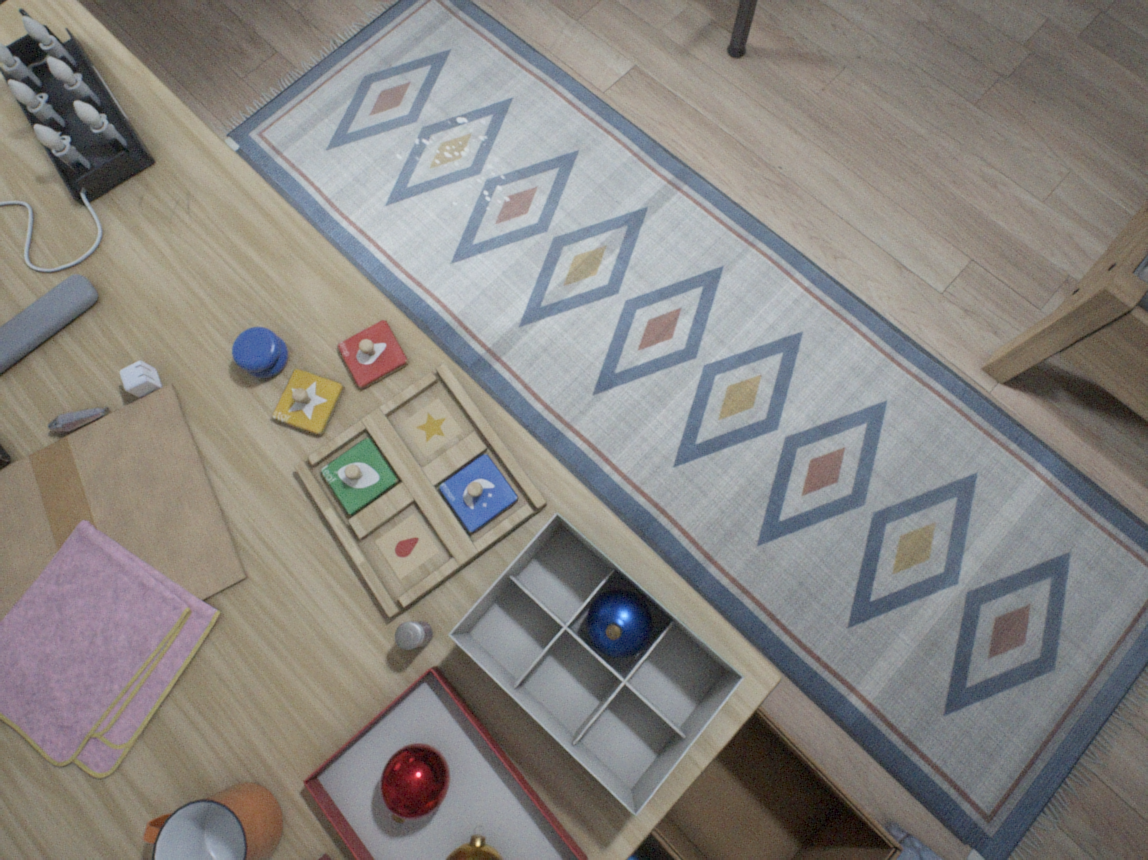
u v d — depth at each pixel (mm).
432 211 1670
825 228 1626
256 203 835
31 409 769
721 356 1538
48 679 673
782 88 1744
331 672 678
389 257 1639
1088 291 1205
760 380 1519
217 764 657
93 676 675
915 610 1371
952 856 1250
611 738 650
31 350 784
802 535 1420
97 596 695
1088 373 1295
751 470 1465
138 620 686
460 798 639
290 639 688
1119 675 1322
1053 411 1481
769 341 1545
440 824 634
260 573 708
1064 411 1480
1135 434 1461
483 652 657
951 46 1764
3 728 673
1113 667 1327
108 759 659
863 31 1787
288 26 1861
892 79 1741
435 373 758
